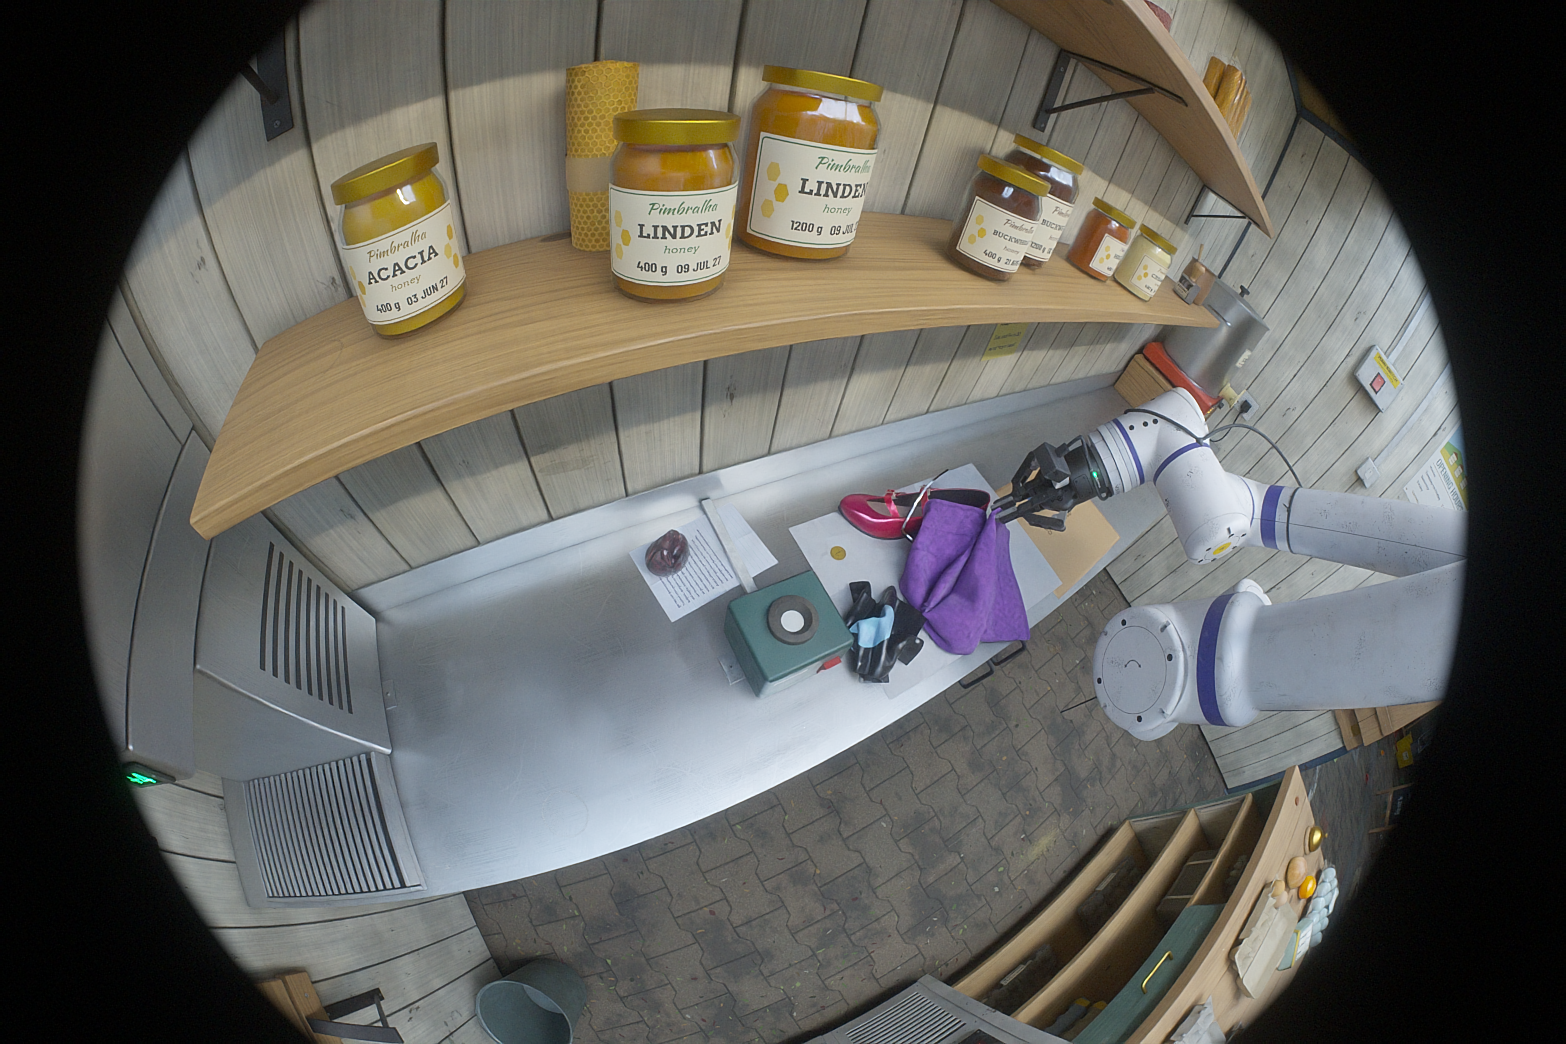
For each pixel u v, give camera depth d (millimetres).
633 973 844
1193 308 661
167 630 119
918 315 300
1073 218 539
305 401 174
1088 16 146
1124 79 253
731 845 1133
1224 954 294
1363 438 605
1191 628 366
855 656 593
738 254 302
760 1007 825
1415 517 129
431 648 519
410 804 393
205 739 184
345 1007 199
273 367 187
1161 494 459
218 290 141
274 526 326
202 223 93
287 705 253
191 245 95
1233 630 307
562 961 820
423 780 417
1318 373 730
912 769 1328
